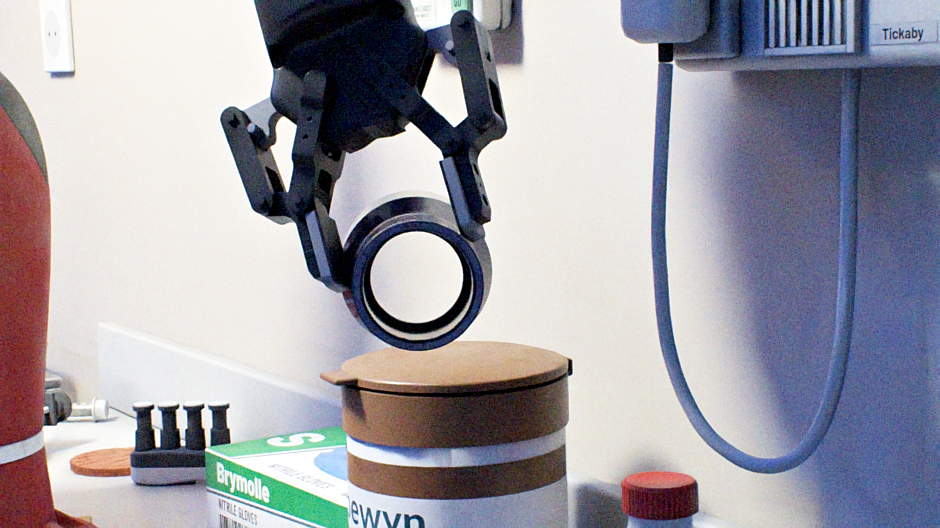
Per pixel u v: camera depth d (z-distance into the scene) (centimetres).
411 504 91.8
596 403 105.8
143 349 168.3
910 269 82.3
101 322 179.6
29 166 118.6
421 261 123.1
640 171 99.8
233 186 150.7
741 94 91.5
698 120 94.8
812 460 89.5
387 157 126.0
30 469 115.9
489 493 91.5
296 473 114.3
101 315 184.1
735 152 92.4
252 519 117.4
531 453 92.7
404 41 79.7
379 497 93.0
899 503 84.4
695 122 95.1
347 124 79.8
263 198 80.2
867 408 85.7
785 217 89.5
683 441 98.7
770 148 90.0
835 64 80.2
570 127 105.4
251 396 146.7
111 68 174.1
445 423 90.6
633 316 101.7
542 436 92.9
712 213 94.5
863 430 86.1
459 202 77.1
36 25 193.4
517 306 112.6
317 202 80.4
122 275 177.3
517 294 112.5
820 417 83.2
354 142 80.6
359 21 80.5
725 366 94.8
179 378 160.8
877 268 84.2
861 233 84.9
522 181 110.7
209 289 157.6
